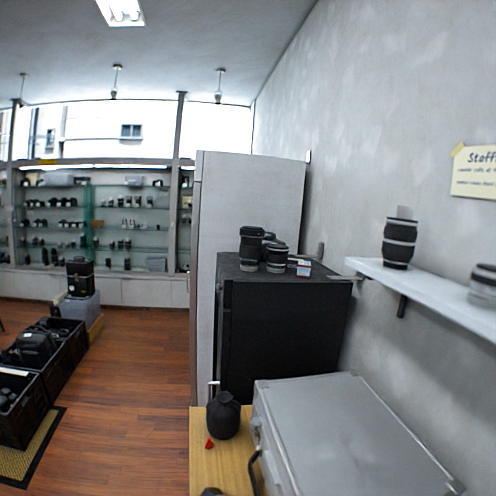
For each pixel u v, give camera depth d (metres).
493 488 0.264
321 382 0.590
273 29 1.389
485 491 0.276
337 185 0.992
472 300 0.326
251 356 0.766
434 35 0.439
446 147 0.476
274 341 0.768
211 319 1.284
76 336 1.927
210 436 0.588
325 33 1.014
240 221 1.205
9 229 2.491
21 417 1.006
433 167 0.521
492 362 0.352
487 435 0.320
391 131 0.661
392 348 0.644
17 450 0.935
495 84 0.325
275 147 1.895
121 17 1.238
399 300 0.637
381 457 0.362
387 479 0.315
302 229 1.350
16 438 0.921
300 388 0.566
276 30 1.397
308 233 1.272
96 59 1.692
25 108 2.368
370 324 0.756
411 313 0.589
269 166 1.173
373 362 0.719
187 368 2.064
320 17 1.047
